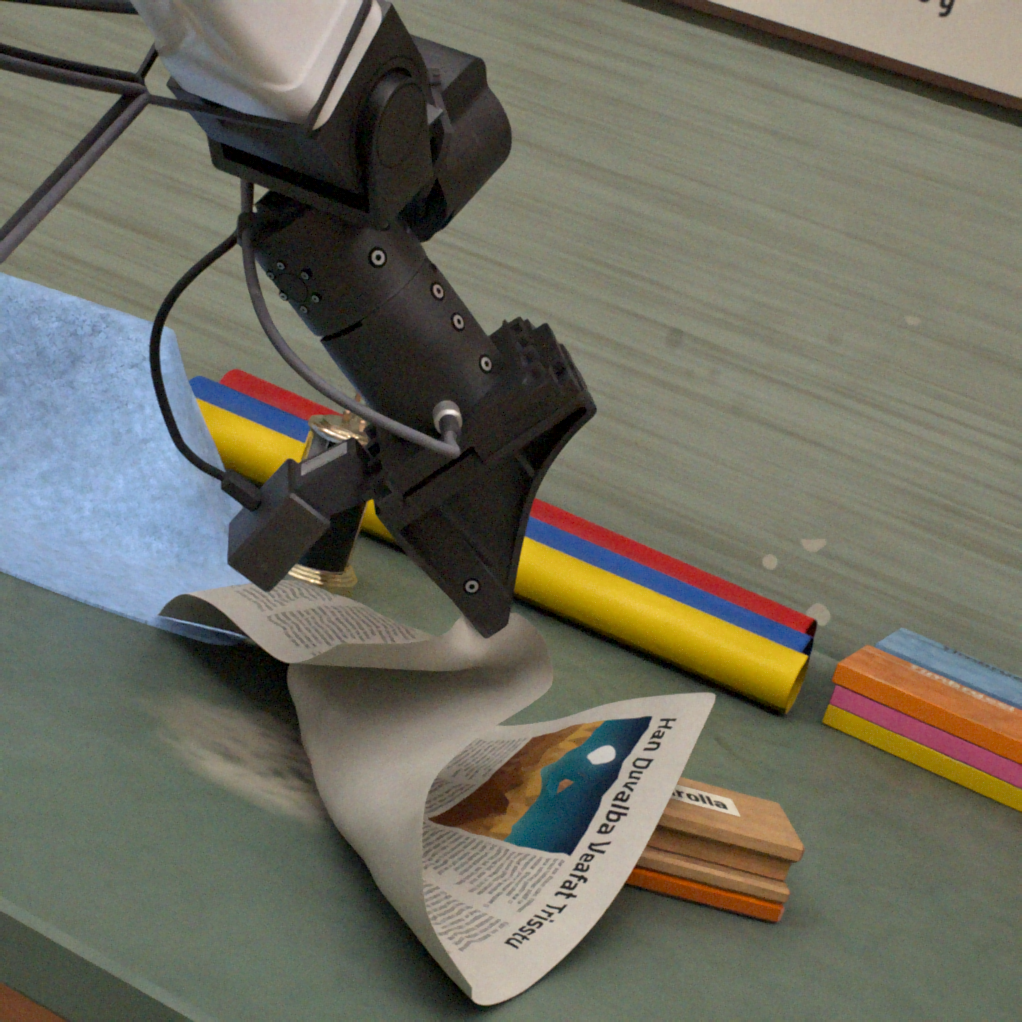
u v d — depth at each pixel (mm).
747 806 896
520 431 765
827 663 1375
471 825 847
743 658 1199
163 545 1093
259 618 867
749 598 1317
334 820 811
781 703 1193
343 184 689
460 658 831
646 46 1456
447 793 883
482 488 800
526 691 830
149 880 722
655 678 1198
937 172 1378
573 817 833
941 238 1381
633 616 1221
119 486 1103
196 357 1636
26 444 1117
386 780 779
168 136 1629
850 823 1051
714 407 1458
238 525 808
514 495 804
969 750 1184
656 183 1462
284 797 837
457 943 752
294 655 828
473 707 849
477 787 885
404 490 765
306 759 885
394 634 864
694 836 864
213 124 696
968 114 1366
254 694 945
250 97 647
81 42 1656
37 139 1682
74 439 1115
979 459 1383
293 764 876
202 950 684
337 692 887
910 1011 834
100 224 1664
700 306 1456
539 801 848
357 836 772
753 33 1423
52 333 1121
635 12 1457
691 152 1449
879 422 1409
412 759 784
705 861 873
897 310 1398
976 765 1183
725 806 885
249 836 787
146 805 784
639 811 824
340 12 643
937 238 1382
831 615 1435
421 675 886
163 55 650
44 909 676
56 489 1102
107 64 1648
